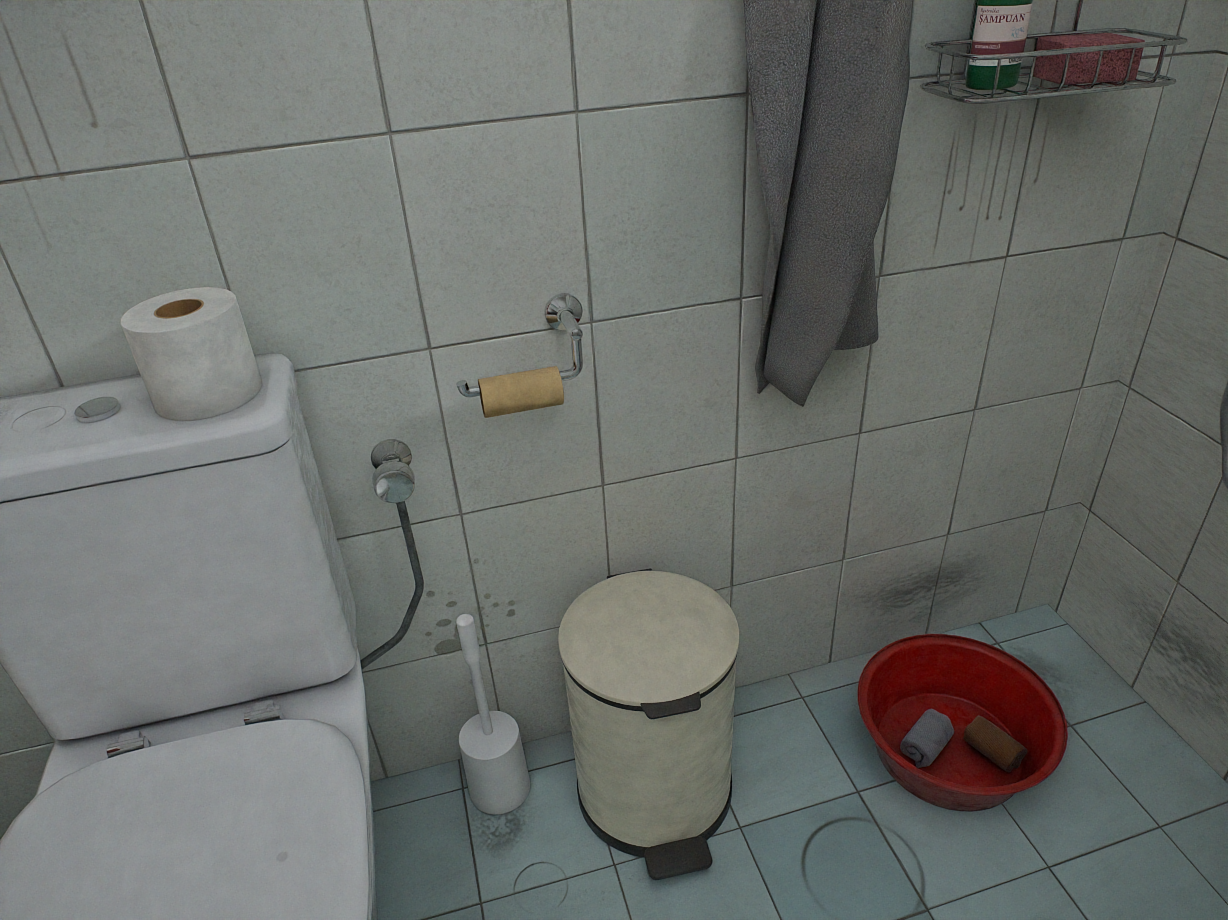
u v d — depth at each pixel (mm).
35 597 855
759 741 1435
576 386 1109
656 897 1217
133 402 870
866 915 1179
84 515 822
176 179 850
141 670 941
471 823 1330
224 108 829
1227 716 1293
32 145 799
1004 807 1308
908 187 1088
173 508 845
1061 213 1176
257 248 908
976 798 1254
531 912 1207
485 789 1306
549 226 985
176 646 937
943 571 1520
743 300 1110
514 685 1371
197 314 807
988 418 1348
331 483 1085
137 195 848
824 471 1310
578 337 988
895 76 874
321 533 956
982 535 1498
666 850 1231
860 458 1316
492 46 867
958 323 1229
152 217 863
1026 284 1225
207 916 753
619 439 1172
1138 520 1399
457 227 956
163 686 961
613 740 1133
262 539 893
